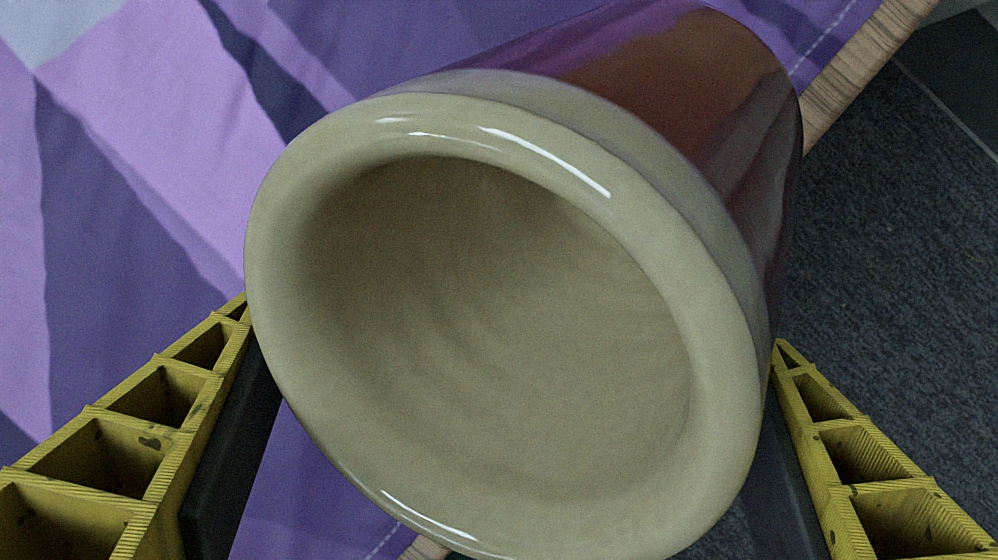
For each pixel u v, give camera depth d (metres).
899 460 0.082
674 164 0.064
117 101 0.253
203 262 0.258
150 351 0.260
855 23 0.256
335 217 0.081
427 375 0.097
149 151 0.254
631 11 0.096
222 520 0.080
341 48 0.253
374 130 0.065
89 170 0.254
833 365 1.044
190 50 0.252
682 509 0.070
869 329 1.041
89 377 0.260
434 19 0.252
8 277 0.257
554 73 0.070
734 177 0.072
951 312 1.042
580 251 0.120
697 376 0.063
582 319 0.110
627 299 0.113
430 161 0.093
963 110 0.966
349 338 0.090
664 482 0.073
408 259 0.098
